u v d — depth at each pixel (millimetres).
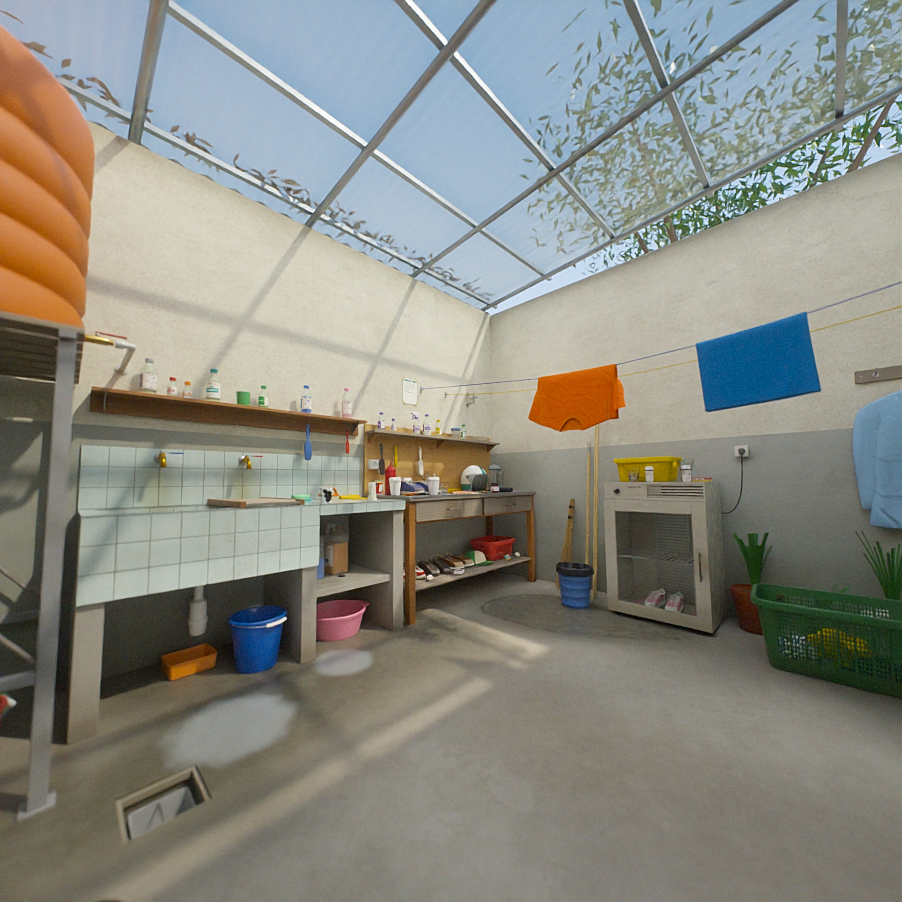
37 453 1690
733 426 2563
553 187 2687
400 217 2852
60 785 1161
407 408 3208
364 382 2921
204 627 1917
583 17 1747
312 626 1982
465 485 3423
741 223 2583
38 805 1072
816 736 1354
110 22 1642
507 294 3906
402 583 2407
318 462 2609
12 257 1144
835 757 1251
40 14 1606
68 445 1156
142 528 1501
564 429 2334
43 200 1231
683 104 2170
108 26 1653
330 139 2221
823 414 2260
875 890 846
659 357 2906
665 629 2334
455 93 2023
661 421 2876
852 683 1665
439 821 1027
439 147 2322
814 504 2269
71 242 1341
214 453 2169
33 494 1674
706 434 2669
